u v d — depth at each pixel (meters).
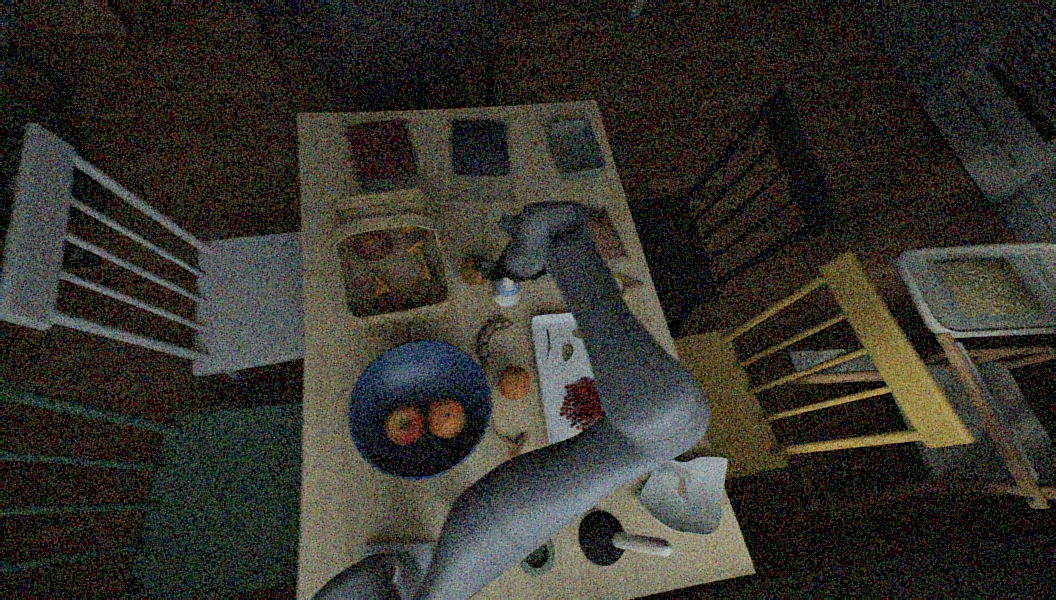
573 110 1.322
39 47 2.137
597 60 2.490
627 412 0.432
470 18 1.797
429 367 0.953
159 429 1.113
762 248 2.109
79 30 2.176
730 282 2.022
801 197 1.170
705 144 2.327
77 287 1.746
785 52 2.630
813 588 1.433
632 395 0.435
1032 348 1.178
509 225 0.828
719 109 2.428
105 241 1.824
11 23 2.159
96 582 1.420
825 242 2.151
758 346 1.912
